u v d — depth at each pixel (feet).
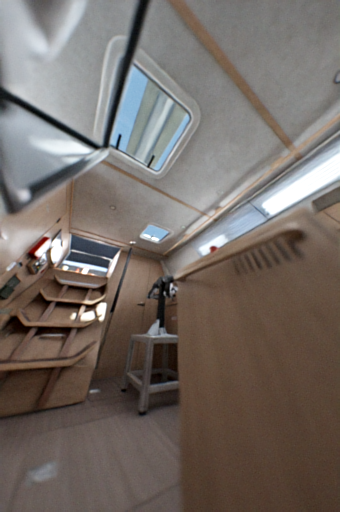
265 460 0.852
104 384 3.938
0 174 0.763
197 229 5.591
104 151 2.283
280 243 1.317
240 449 0.962
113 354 4.818
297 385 0.872
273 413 0.906
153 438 2.010
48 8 0.715
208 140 3.154
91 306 5.059
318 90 2.475
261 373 1.038
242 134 3.046
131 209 5.007
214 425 1.145
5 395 2.503
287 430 0.831
